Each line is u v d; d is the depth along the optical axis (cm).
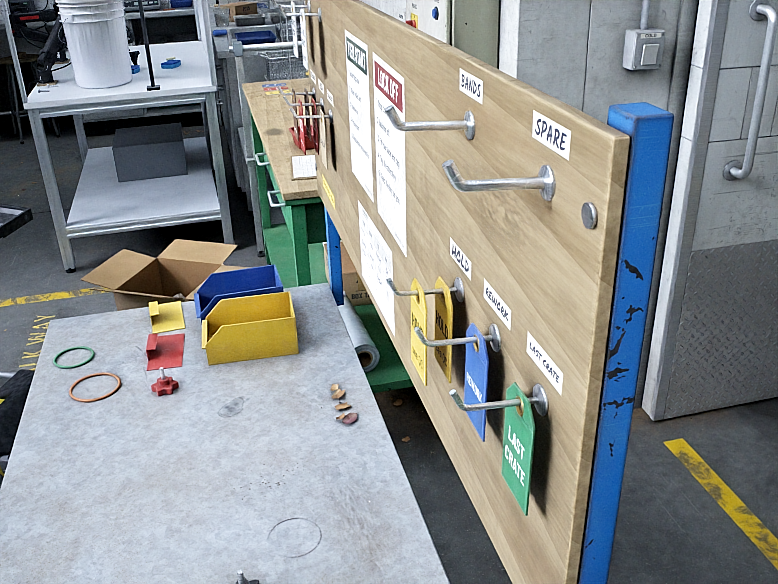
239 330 141.4
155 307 159.1
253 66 403.9
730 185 218.2
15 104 574.4
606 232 43.2
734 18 195.5
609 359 47.4
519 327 57.9
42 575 98.7
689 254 225.2
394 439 249.9
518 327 58.1
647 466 234.0
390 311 104.1
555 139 47.4
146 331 155.6
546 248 51.1
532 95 50.0
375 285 112.1
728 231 225.2
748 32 198.2
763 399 260.4
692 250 225.1
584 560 55.3
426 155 76.4
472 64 60.1
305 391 134.9
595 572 56.2
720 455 237.3
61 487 114.0
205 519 107.3
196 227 419.5
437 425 87.2
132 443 123.1
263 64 404.7
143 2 568.7
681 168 217.9
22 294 352.5
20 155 557.3
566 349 50.2
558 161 47.5
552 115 47.4
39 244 405.3
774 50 202.4
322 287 171.0
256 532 104.8
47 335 155.3
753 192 221.2
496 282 61.6
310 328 154.8
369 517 106.8
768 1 195.2
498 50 208.5
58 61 418.6
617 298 45.5
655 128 41.1
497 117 56.4
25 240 410.9
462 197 67.1
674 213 224.5
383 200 98.8
